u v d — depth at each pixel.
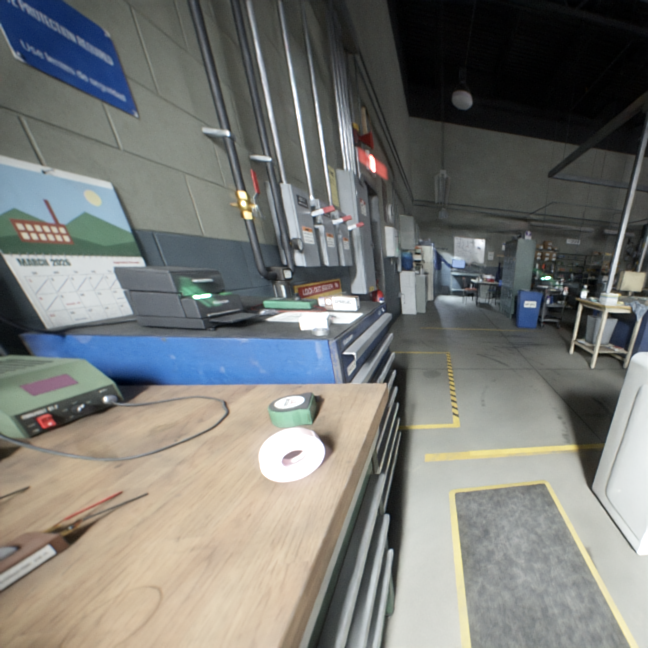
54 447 0.385
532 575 1.096
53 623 0.210
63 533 0.262
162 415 0.474
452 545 1.199
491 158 9.360
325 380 0.678
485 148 9.216
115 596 0.229
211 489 0.337
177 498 0.322
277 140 1.373
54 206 0.609
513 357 3.811
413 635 0.901
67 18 0.635
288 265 1.460
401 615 0.950
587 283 11.318
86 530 0.279
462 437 1.957
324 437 0.448
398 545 1.183
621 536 1.298
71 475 0.342
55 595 0.227
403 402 2.381
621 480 1.269
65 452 0.378
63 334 0.551
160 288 0.584
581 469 1.724
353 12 2.857
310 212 1.591
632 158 10.117
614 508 1.327
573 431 2.132
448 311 7.140
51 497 0.311
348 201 2.422
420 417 2.170
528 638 0.907
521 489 1.521
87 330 0.575
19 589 0.229
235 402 0.531
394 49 5.669
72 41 0.643
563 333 5.549
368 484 0.616
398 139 6.177
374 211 3.997
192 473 0.358
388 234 4.511
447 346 4.096
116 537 0.275
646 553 1.205
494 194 9.816
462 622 0.940
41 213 0.589
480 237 10.315
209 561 0.260
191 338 0.589
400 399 2.429
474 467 1.674
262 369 0.641
